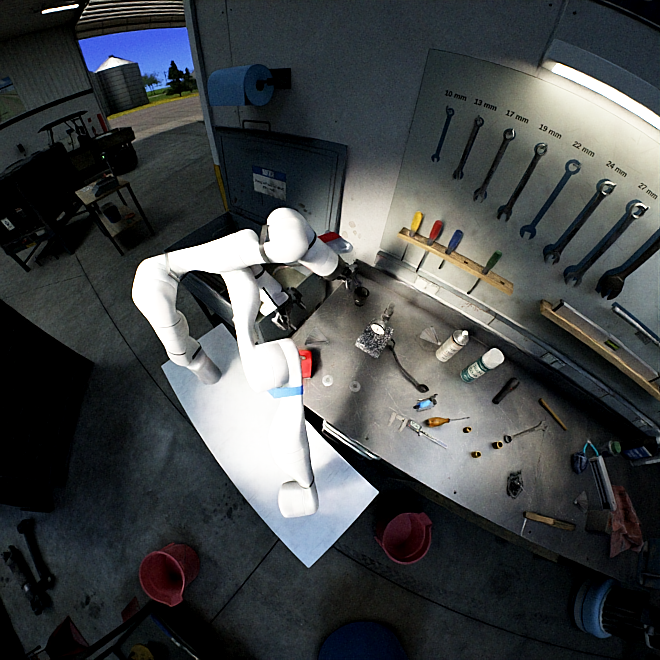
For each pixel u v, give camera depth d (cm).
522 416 78.8
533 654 54.5
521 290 72.9
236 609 82.9
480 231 69.4
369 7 37.6
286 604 88.3
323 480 78.6
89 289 213.1
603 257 46.6
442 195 69.2
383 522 112.0
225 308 108.6
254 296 47.4
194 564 91.0
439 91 46.7
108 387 153.5
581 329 61.1
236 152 106.0
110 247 259.7
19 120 364.2
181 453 135.2
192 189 361.2
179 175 406.7
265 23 51.4
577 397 79.4
